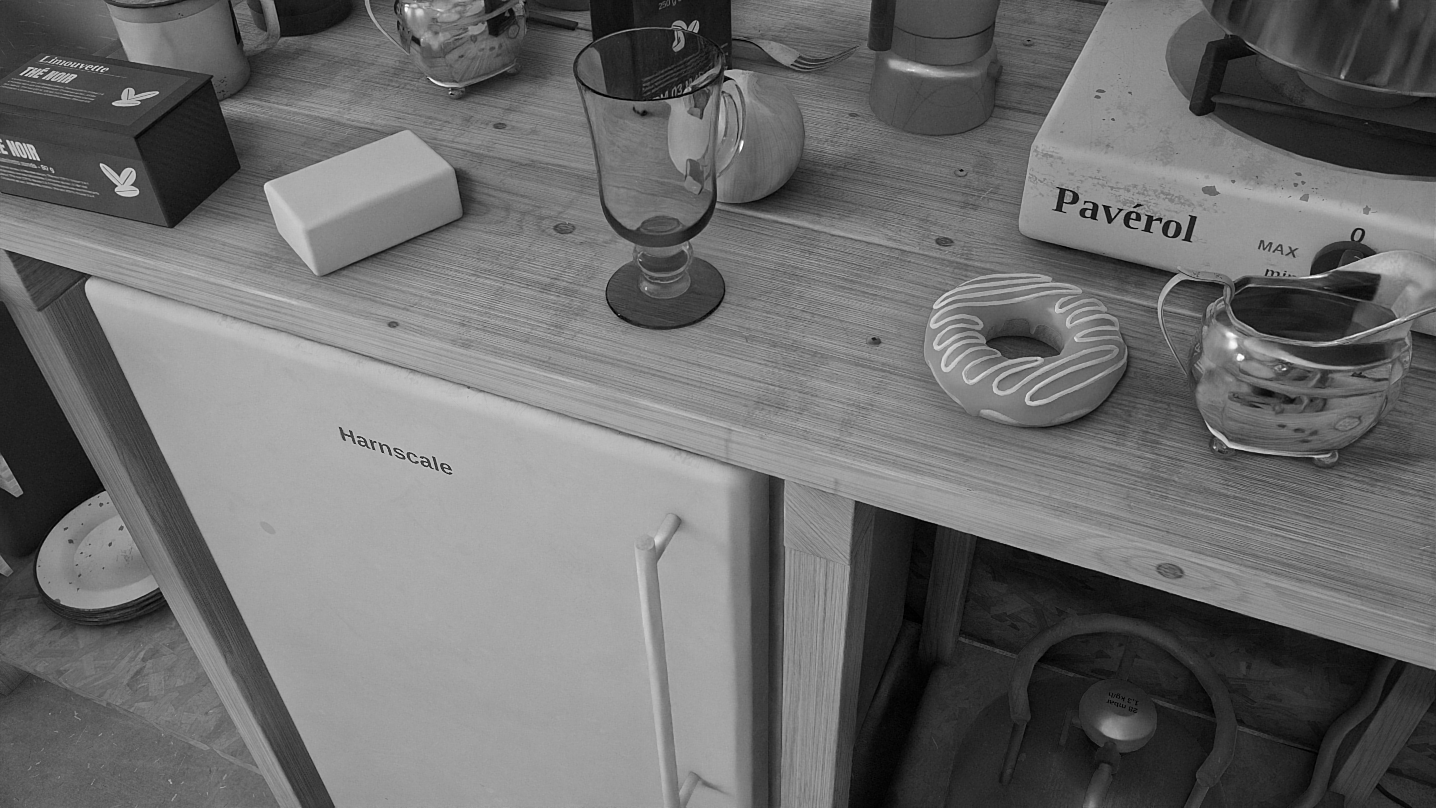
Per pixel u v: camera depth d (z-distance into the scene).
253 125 0.859
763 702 0.893
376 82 0.899
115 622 1.445
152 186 0.749
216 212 0.782
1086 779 1.089
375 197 0.723
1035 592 1.455
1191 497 0.588
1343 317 0.594
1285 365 0.548
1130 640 1.116
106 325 0.859
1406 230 0.617
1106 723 1.037
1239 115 0.687
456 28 0.835
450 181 0.747
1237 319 0.556
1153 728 1.038
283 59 0.929
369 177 0.738
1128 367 0.656
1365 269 0.565
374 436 0.812
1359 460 0.602
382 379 0.768
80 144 0.741
